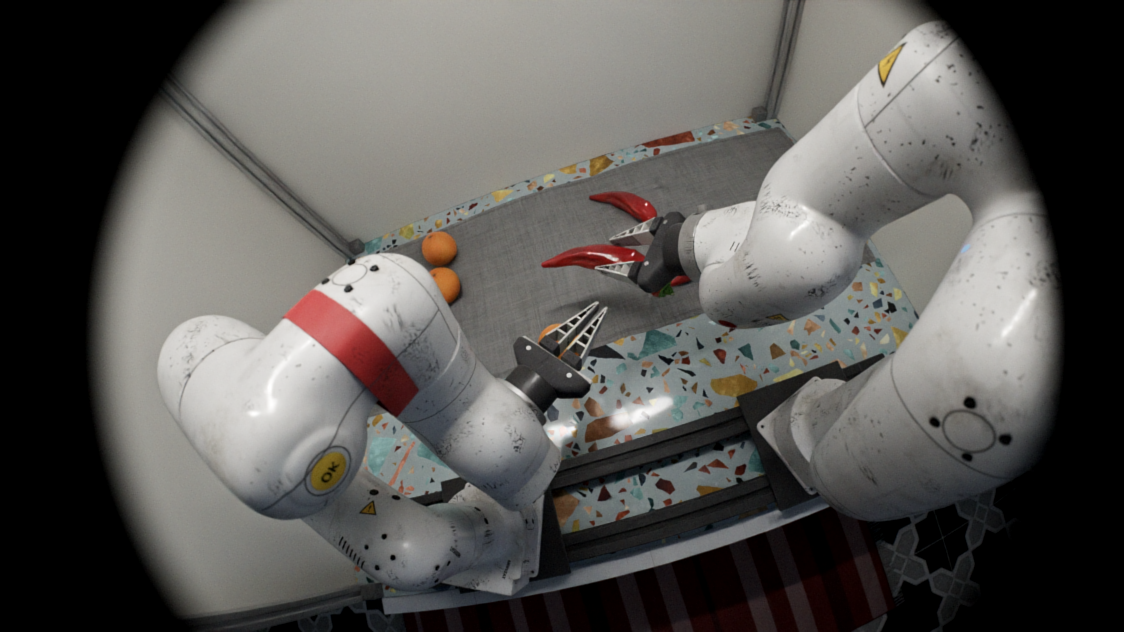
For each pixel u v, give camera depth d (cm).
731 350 61.7
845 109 16.3
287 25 41.0
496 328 71.4
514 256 77.0
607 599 111.8
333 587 52.5
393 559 27.3
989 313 9.4
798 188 21.2
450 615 117.4
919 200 15.6
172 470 33.8
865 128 15.1
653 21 56.9
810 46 57.8
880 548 100.2
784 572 104.5
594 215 77.2
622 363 64.4
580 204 79.0
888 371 14.3
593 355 65.9
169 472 33.3
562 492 58.3
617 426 60.6
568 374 42.5
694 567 110.8
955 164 12.2
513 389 39.3
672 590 109.4
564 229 77.2
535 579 49.8
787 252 21.7
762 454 50.6
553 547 51.2
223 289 49.5
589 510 56.5
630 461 54.4
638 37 59.4
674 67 66.4
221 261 49.9
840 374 52.2
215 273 48.3
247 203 57.7
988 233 11.2
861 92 15.0
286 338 15.8
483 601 54.0
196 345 16.3
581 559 50.4
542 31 55.2
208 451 13.6
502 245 78.7
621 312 67.8
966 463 10.9
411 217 85.3
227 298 50.0
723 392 59.4
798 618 97.9
